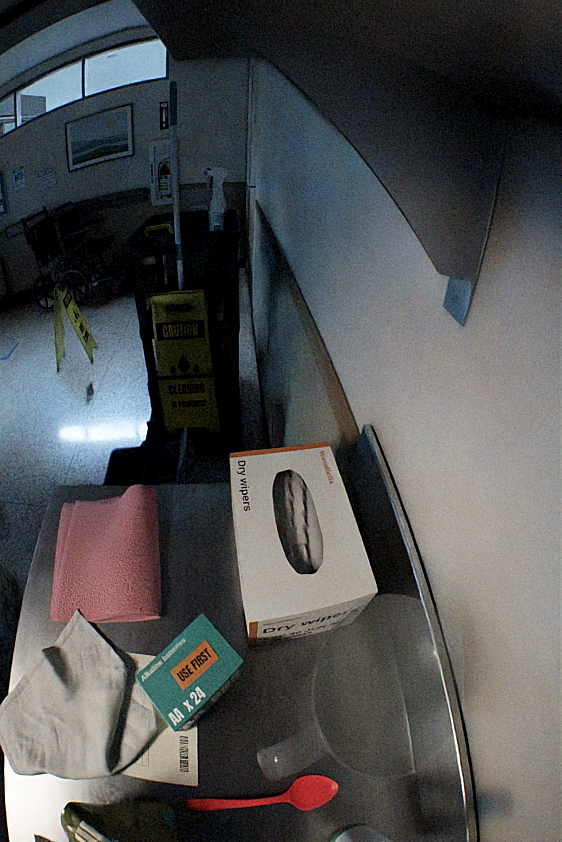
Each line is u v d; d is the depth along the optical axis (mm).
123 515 367
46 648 251
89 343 2247
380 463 355
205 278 1772
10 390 2007
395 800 171
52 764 164
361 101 125
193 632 257
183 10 73
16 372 2172
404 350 310
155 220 1482
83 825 101
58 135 2242
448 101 116
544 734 77
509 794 77
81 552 344
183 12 75
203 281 1745
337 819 167
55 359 2287
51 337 2548
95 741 198
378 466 354
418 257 262
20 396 1958
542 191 100
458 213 165
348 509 313
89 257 3173
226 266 1732
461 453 221
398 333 320
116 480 1256
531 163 101
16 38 854
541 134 82
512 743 101
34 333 2629
